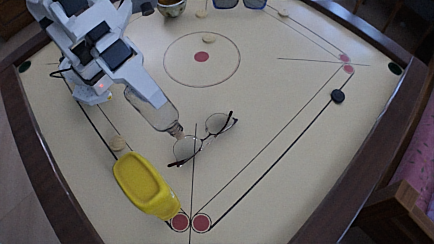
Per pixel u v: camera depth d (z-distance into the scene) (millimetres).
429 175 499
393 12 1258
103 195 366
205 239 337
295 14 597
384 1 1648
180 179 383
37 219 834
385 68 511
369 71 503
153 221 349
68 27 217
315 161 398
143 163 244
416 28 1508
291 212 357
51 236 805
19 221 820
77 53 335
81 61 347
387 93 473
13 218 823
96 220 345
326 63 510
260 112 445
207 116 440
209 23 570
